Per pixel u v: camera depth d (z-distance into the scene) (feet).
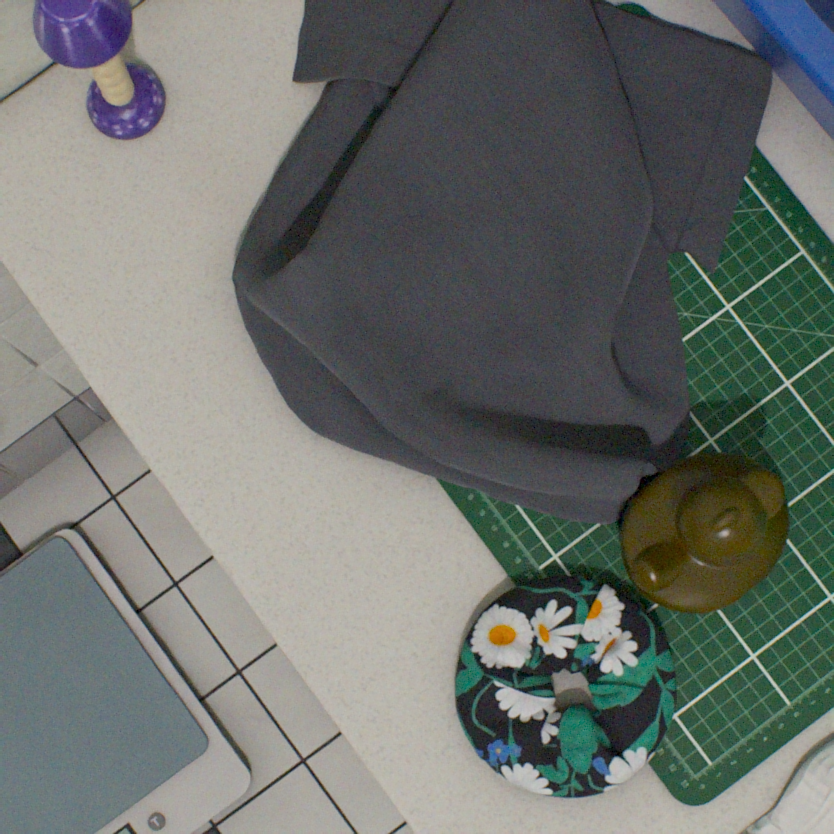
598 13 3.225
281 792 5.655
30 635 5.635
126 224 3.210
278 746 5.673
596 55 3.128
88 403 5.471
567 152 3.094
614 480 2.957
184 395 3.166
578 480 2.971
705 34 3.241
